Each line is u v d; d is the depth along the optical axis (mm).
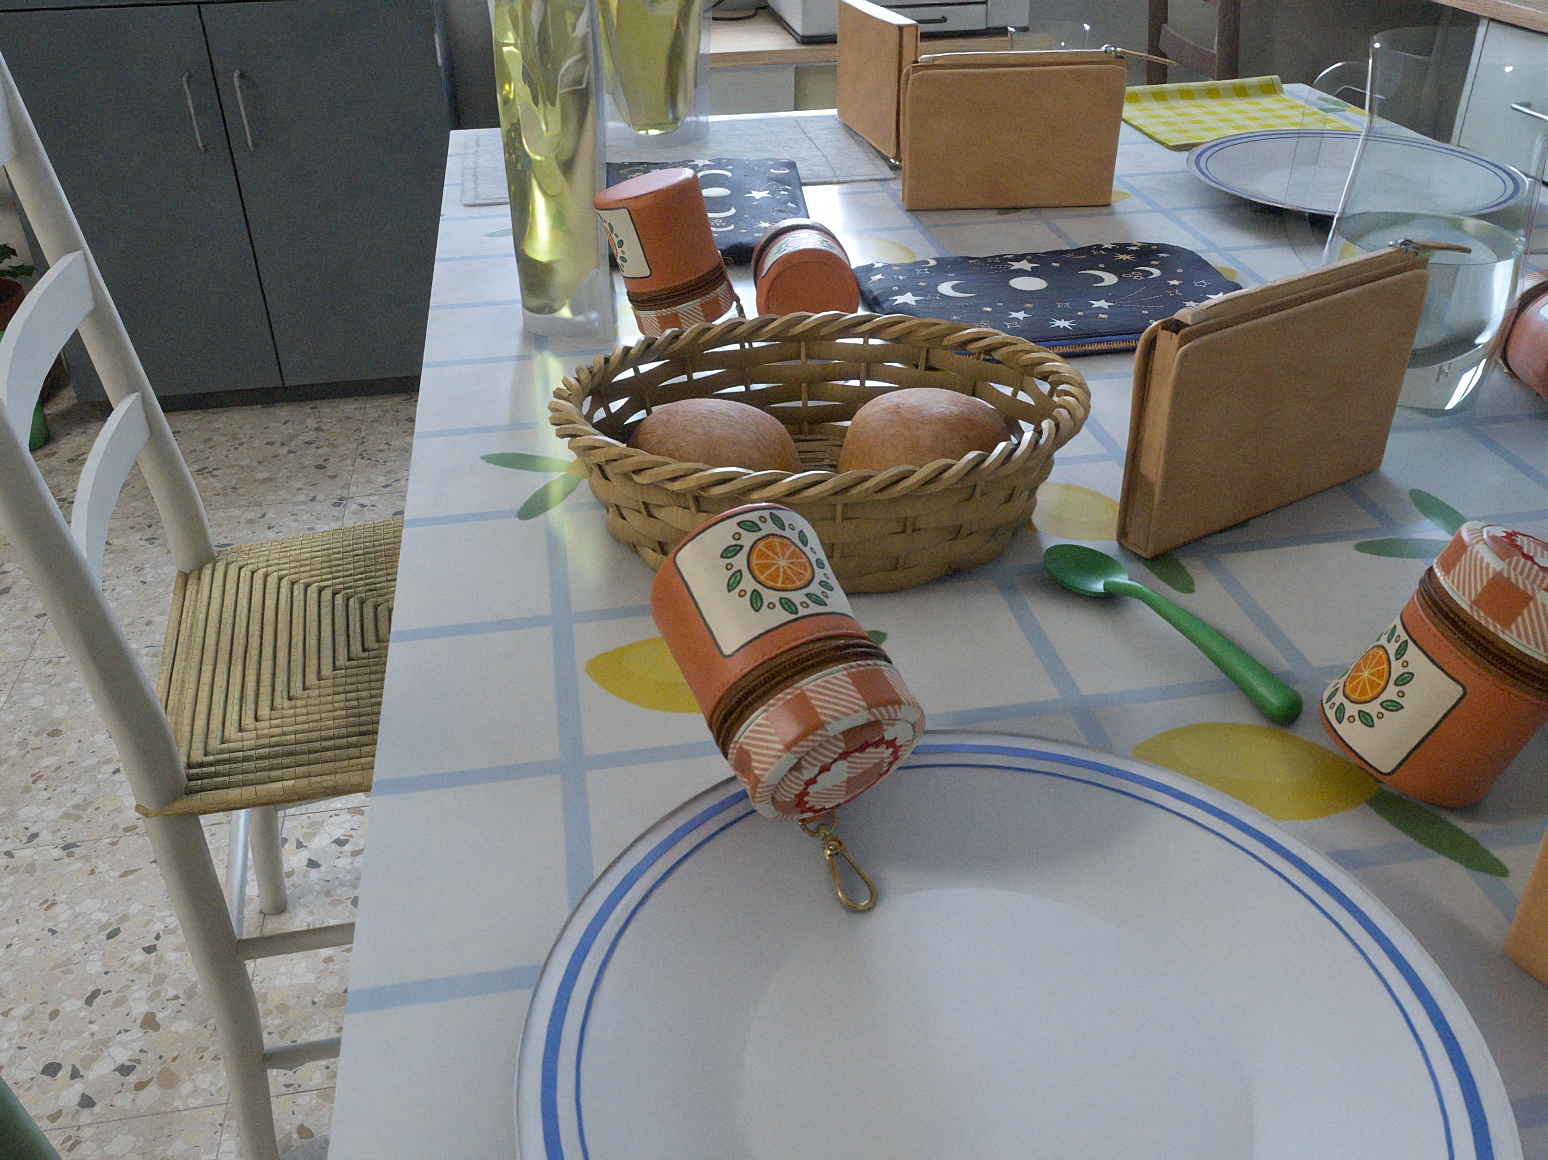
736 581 419
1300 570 615
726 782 451
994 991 394
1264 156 1158
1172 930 410
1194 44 2308
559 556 634
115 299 2381
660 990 386
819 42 2368
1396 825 471
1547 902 400
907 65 1138
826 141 1263
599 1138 341
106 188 2282
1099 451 718
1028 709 530
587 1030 369
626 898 408
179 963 1401
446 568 626
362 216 2380
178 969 1395
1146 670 551
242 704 1046
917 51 1133
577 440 586
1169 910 415
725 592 419
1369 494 674
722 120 1337
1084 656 560
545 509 673
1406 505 664
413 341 2515
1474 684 441
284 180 2325
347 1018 406
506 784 496
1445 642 445
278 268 2402
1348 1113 350
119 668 896
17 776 1659
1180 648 564
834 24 2340
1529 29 1914
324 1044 1133
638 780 497
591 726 525
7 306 2488
